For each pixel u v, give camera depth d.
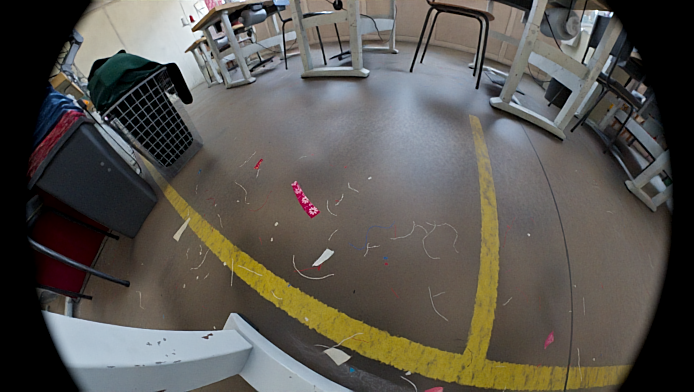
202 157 0.600
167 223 0.411
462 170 0.403
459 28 1.503
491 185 0.366
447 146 0.460
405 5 1.552
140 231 0.409
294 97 0.790
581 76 0.226
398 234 0.327
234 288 0.290
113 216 0.294
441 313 0.237
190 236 0.372
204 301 0.273
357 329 0.241
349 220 0.356
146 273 0.308
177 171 0.575
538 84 1.095
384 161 0.443
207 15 0.618
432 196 0.367
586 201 0.280
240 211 0.400
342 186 0.409
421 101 0.638
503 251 0.273
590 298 0.145
